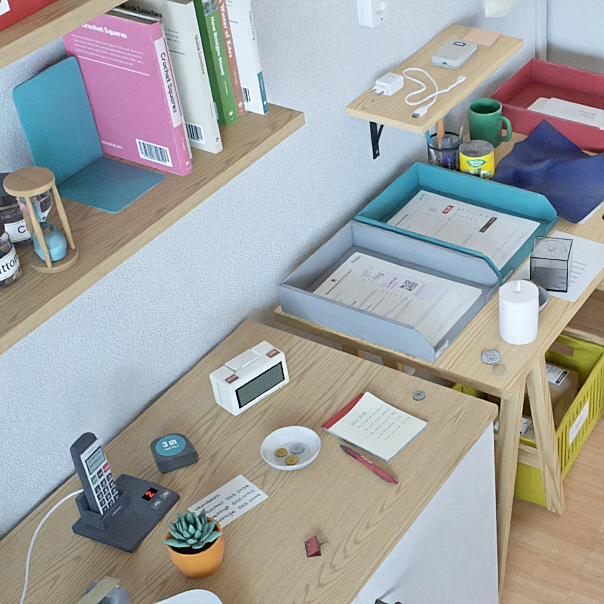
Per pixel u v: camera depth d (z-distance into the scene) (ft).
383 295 7.681
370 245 8.041
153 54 5.172
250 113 6.038
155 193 5.468
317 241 7.982
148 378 6.803
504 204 8.437
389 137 8.419
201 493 6.289
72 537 6.051
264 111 6.021
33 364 5.944
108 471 5.936
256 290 7.510
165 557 5.958
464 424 6.707
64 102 5.389
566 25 10.130
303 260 7.898
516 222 8.319
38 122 5.289
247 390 6.693
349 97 7.795
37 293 4.891
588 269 7.943
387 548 6.045
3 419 5.874
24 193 4.725
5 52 4.273
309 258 7.651
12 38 4.310
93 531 6.002
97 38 5.269
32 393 6.000
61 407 6.223
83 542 6.026
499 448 7.982
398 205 8.484
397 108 7.767
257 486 6.331
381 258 7.995
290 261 7.760
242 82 5.957
